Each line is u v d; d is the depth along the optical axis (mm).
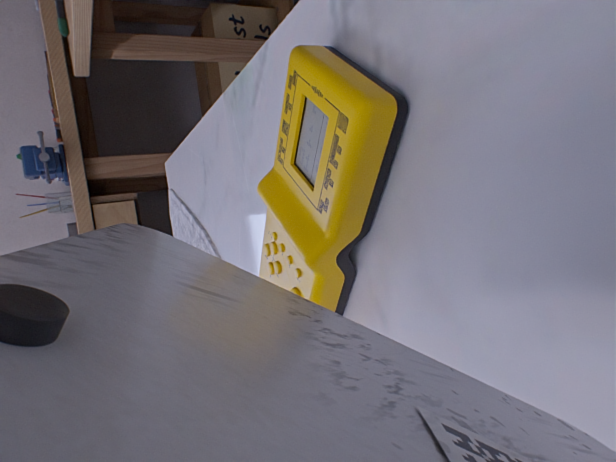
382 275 230
